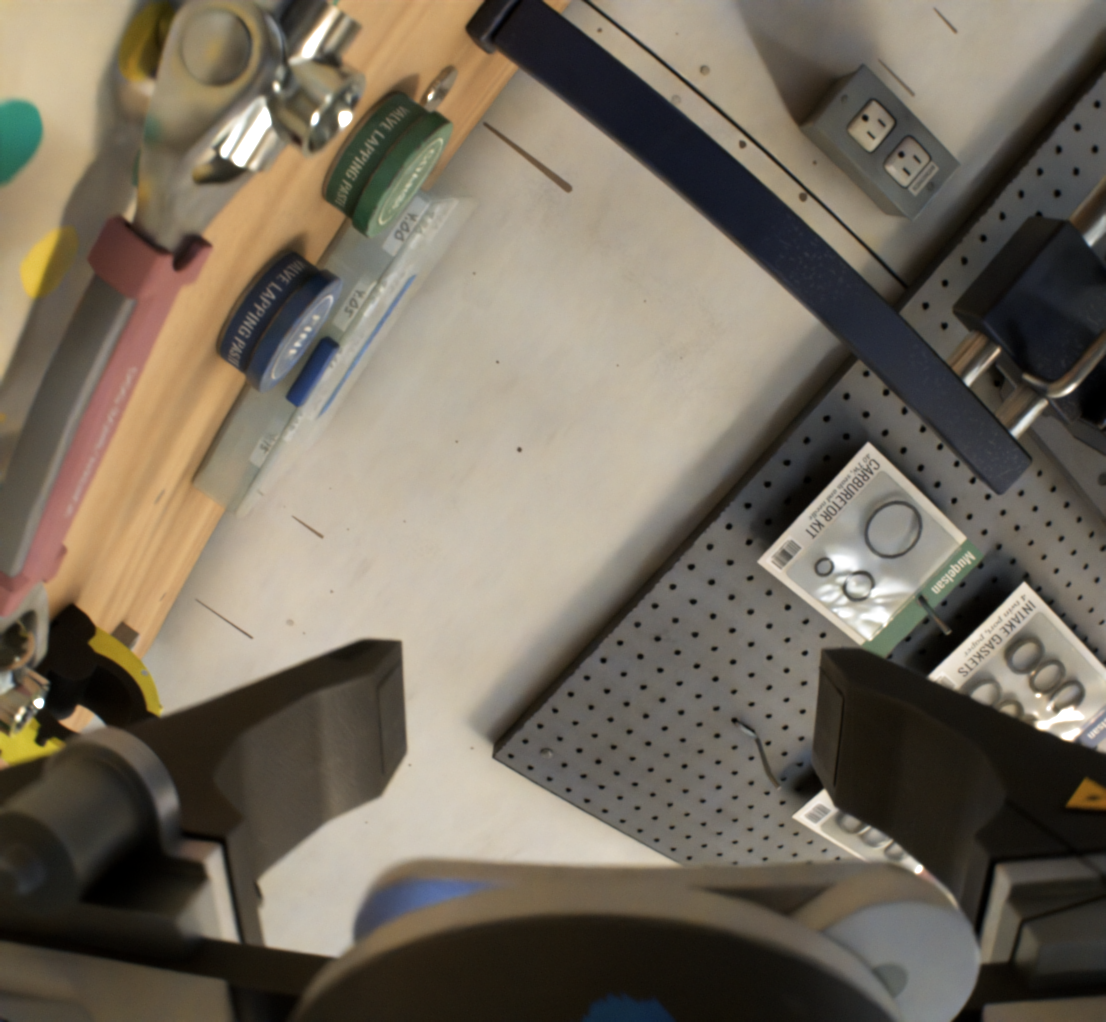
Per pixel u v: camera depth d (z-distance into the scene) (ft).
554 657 2.473
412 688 2.526
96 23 0.389
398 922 0.168
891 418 2.083
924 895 0.168
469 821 2.771
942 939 0.167
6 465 0.643
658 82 1.799
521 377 2.111
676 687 2.441
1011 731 0.351
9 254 0.456
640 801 2.640
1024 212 1.843
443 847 2.831
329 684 0.422
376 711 0.451
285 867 2.905
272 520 2.283
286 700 0.395
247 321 1.059
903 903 0.166
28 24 0.346
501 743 2.562
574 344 2.074
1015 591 2.218
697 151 1.199
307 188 1.004
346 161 1.012
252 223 0.899
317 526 2.291
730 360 2.089
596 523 2.285
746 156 1.871
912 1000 0.170
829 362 2.088
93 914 0.222
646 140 1.193
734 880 0.184
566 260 1.984
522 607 2.399
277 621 2.427
